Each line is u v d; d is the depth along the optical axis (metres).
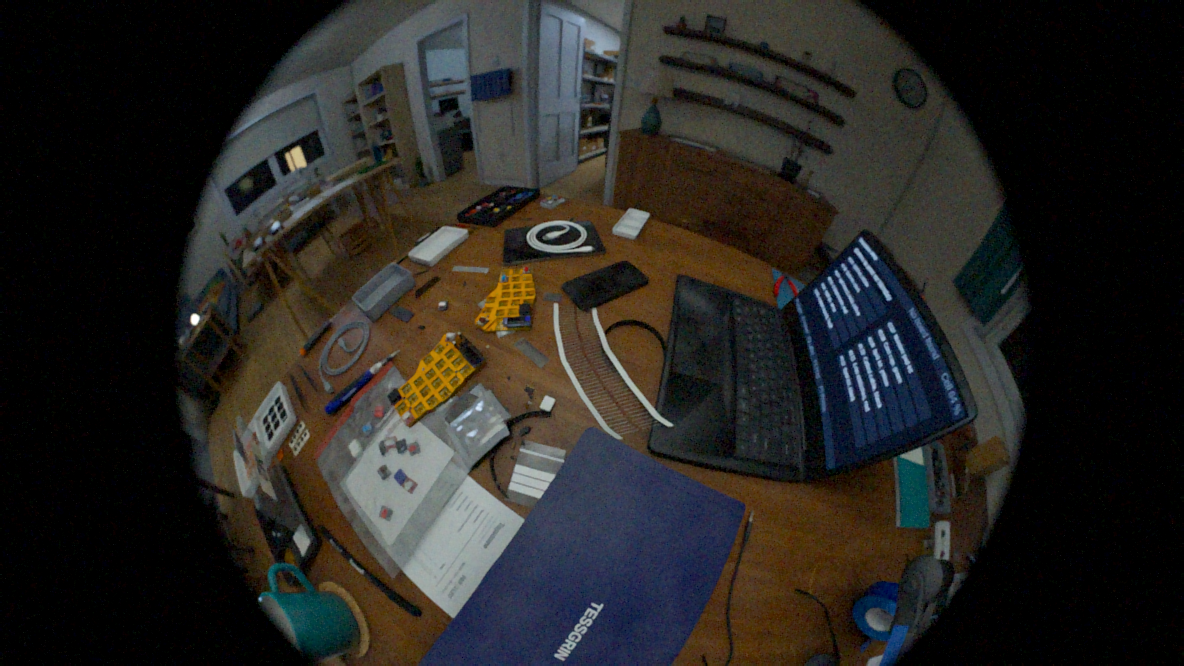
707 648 0.131
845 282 0.270
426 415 0.259
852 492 0.226
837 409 0.231
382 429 0.238
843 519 0.205
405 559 0.158
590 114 3.318
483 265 0.431
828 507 0.218
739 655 0.120
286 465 0.165
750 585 0.172
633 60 1.175
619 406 0.284
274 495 0.095
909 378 0.144
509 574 0.148
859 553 0.169
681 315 0.375
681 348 0.338
